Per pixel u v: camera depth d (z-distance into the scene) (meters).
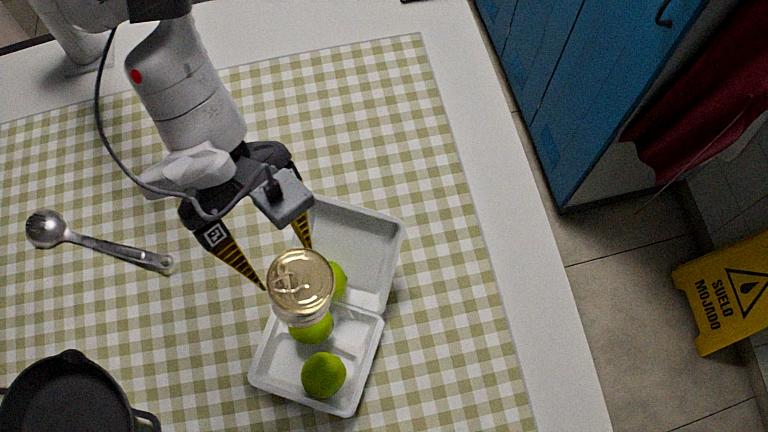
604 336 1.662
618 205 1.832
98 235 0.953
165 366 0.866
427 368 0.868
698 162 1.119
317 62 1.093
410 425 0.834
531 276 0.926
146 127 1.039
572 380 0.858
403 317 0.900
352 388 0.837
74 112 1.056
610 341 1.656
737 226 1.552
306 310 0.572
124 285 0.918
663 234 1.791
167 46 0.408
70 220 0.964
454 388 0.856
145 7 0.383
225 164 0.430
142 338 0.883
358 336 0.886
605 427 0.828
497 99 1.060
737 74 0.939
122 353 0.873
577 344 0.881
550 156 1.703
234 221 0.964
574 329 0.890
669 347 1.644
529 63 1.694
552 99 1.589
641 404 1.579
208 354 0.875
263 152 0.519
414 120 1.041
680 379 1.604
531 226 0.960
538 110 1.714
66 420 0.822
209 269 0.930
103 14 0.375
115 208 0.973
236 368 0.867
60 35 0.991
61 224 0.943
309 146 1.020
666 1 0.891
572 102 1.464
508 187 0.989
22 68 1.106
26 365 0.860
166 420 0.833
